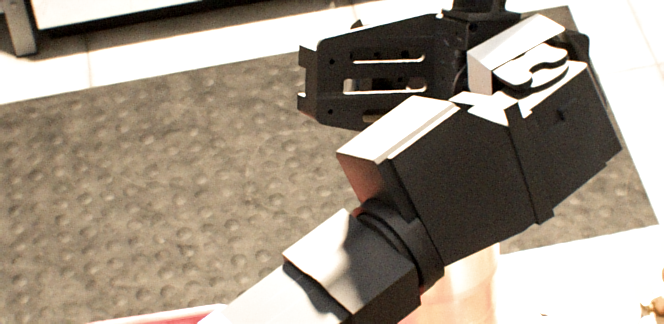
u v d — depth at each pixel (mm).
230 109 2760
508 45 790
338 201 2601
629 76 2748
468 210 722
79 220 2615
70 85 2839
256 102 2767
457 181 717
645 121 2674
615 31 2827
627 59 2777
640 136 2651
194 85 2809
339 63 830
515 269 1302
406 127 715
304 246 719
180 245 2563
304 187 2627
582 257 1304
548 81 745
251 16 2925
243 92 2787
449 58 833
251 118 2743
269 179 2644
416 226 710
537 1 2895
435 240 715
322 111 831
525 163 732
